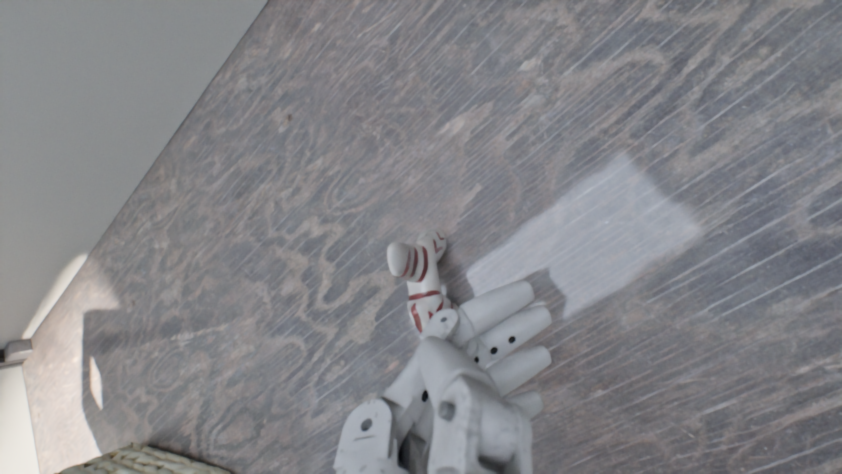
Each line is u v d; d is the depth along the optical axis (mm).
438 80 272
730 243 185
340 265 305
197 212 406
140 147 429
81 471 360
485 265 245
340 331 300
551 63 234
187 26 350
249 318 354
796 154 176
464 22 265
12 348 580
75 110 357
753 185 183
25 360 607
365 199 297
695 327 190
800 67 177
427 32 280
